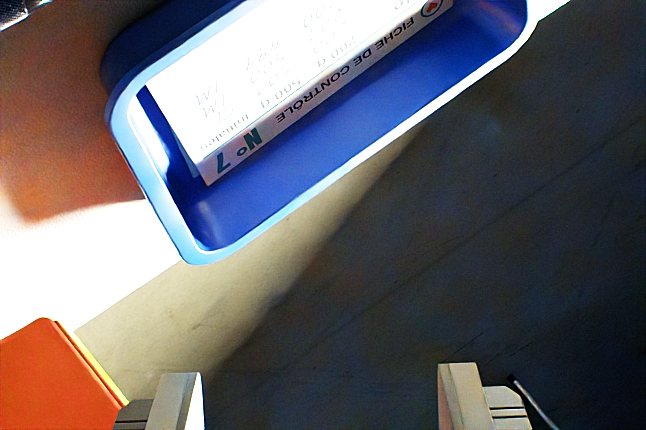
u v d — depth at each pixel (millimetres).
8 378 550
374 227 2552
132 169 608
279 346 2657
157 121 649
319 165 710
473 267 2937
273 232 2351
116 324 2258
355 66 705
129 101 574
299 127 716
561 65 2548
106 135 640
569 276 3302
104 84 594
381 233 2585
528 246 3033
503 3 722
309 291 2575
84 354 553
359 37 689
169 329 2369
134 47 583
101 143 642
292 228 2379
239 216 703
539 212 2943
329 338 2762
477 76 728
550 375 3719
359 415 3127
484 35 730
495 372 3454
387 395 3143
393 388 3136
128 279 734
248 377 2670
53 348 551
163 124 653
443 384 262
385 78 724
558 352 3630
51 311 712
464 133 2508
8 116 592
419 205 2598
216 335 2481
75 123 621
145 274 740
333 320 2717
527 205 2883
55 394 543
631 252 3438
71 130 623
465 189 2664
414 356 3080
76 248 687
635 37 2647
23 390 547
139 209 696
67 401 541
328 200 2386
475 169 2631
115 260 715
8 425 542
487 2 728
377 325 2853
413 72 725
